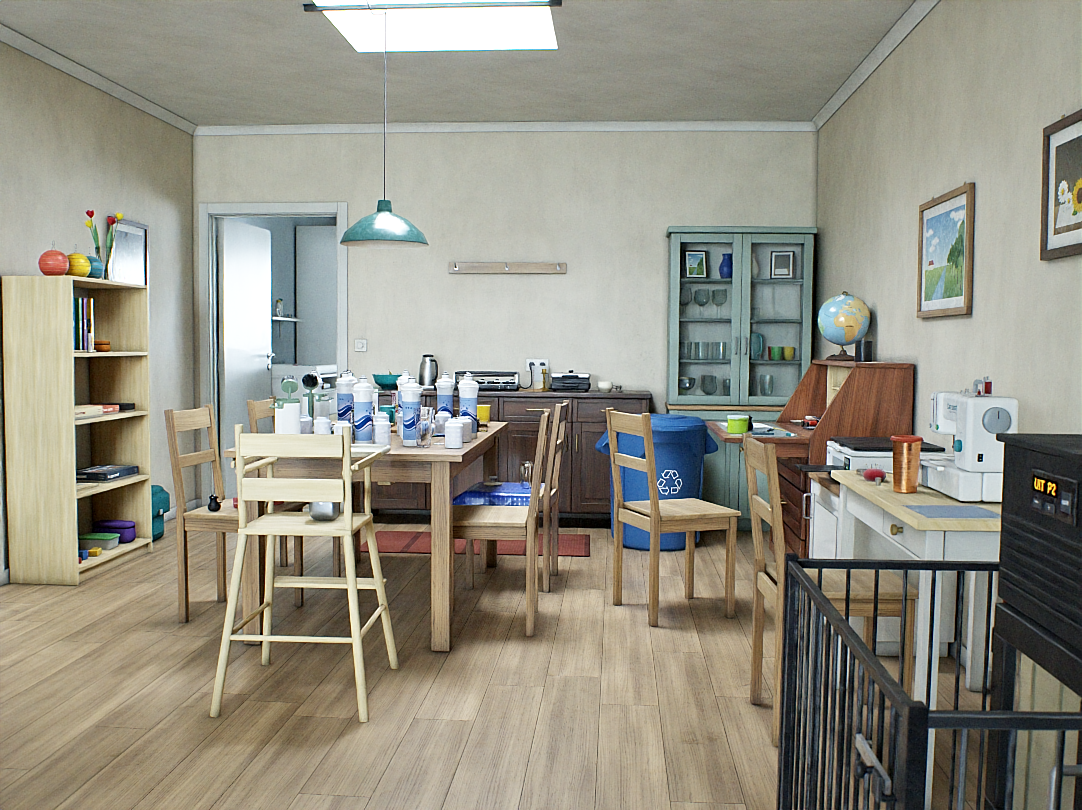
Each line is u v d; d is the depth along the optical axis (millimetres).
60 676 3430
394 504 6416
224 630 3115
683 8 4342
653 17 4470
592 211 6663
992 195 3447
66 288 4638
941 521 2418
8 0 4216
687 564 4617
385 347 6816
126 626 4061
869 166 5173
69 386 4666
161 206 6362
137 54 5060
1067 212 2829
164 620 4161
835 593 2863
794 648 1992
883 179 4895
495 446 5209
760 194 6580
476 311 6758
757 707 3226
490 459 5215
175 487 4092
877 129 5012
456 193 6719
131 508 5496
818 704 1760
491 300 6747
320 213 6791
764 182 6574
